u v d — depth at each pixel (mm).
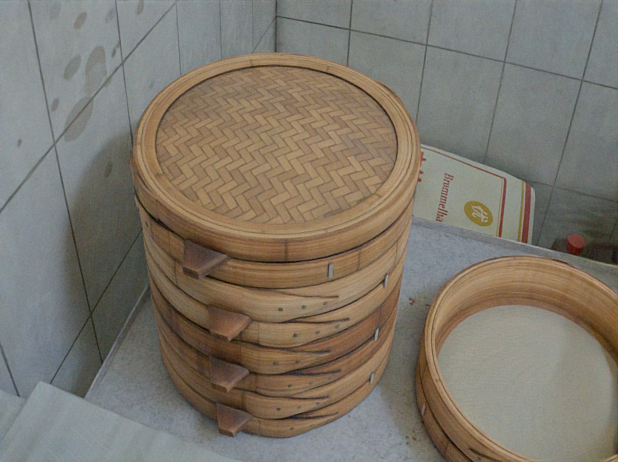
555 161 1848
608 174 1821
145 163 827
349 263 796
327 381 911
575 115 1754
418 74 1821
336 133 864
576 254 1793
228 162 821
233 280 788
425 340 974
